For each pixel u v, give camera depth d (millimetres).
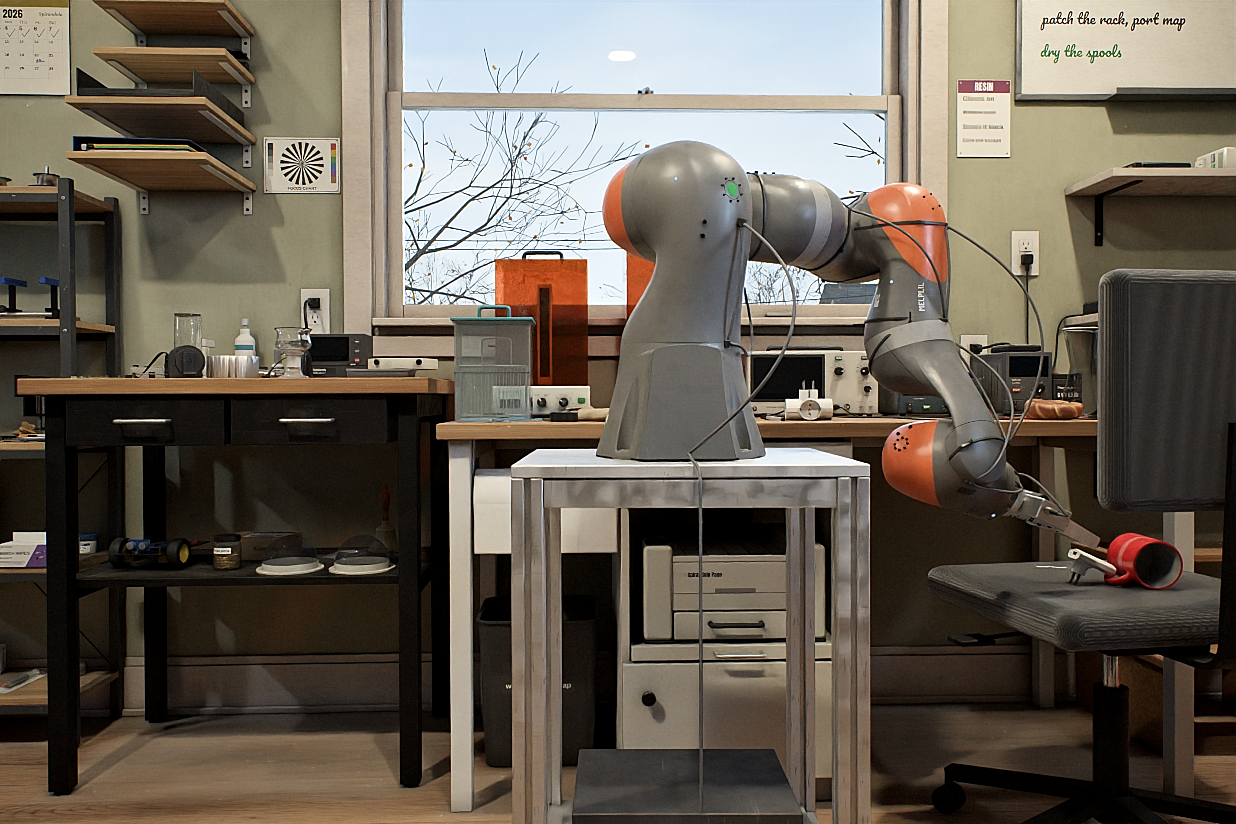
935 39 2528
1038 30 2545
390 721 2418
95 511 2482
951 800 1863
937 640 2567
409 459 1992
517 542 1215
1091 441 2256
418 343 2490
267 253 2488
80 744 2273
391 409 2013
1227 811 1646
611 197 1393
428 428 2510
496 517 1888
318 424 1957
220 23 2394
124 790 2005
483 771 2093
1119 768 1659
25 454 2224
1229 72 2565
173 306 2482
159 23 2394
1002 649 2565
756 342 2522
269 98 2483
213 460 2491
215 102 2274
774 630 1920
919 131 2543
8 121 2460
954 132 2549
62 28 2456
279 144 2482
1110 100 2556
